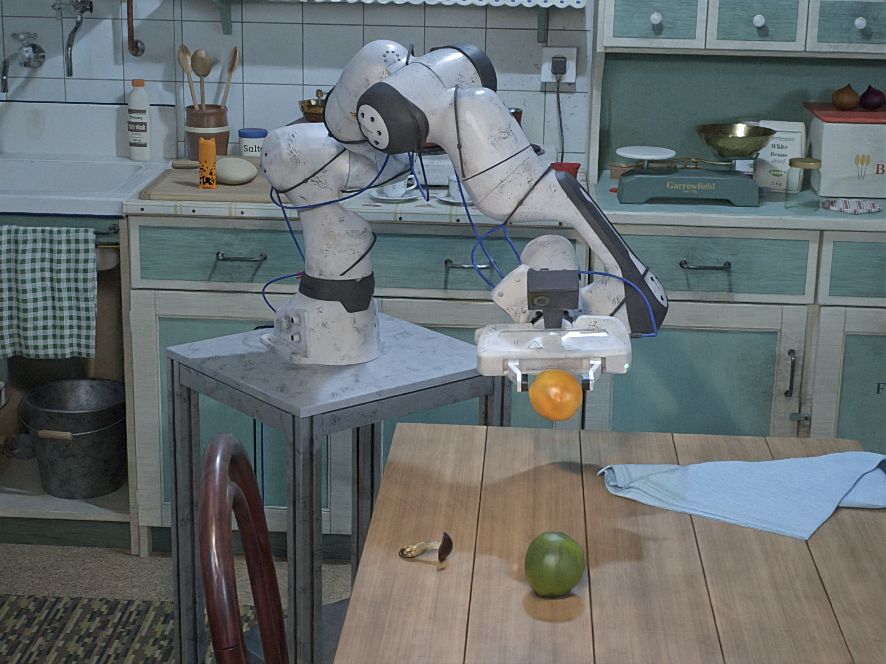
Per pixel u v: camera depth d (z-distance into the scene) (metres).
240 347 2.687
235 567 3.699
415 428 2.413
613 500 2.149
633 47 3.582
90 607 3.474
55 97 3.990
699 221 3.459
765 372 3.570
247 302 3.534
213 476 1.834
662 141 3.924
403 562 1.943
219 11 3.906
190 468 2.728
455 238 3.463
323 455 3.630
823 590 1.889
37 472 3.982
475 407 3.576
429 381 2.545
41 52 3.953
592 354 2.052
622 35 3.553
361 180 2.553
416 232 3.467
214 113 3.845
